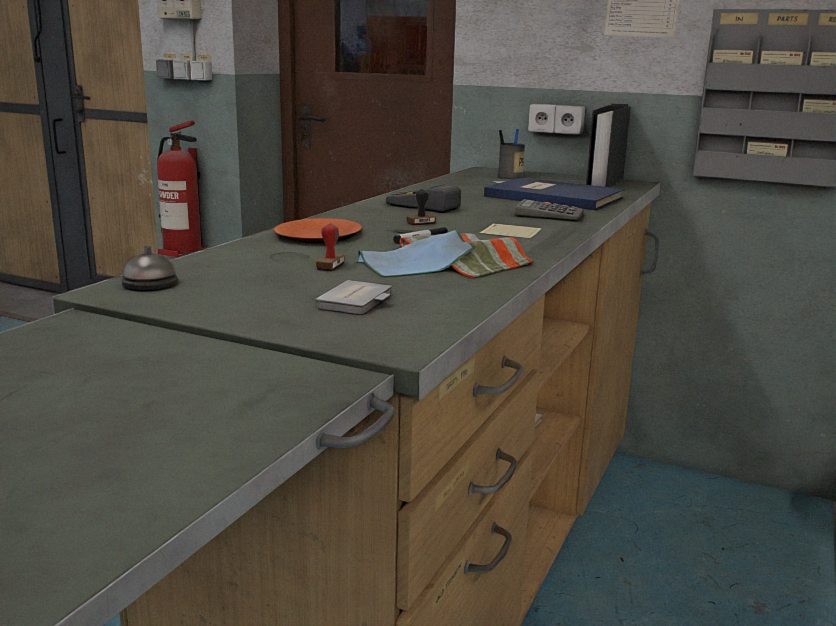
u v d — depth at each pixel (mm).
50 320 1136
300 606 1182
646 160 2489
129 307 1169
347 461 1069
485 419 1285
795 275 2398
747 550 2262
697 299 2539
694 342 2580
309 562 1150
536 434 2031
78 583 587
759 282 2446
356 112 3228
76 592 578
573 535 2310
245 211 3233
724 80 2304
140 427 828
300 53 3263
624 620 1969
